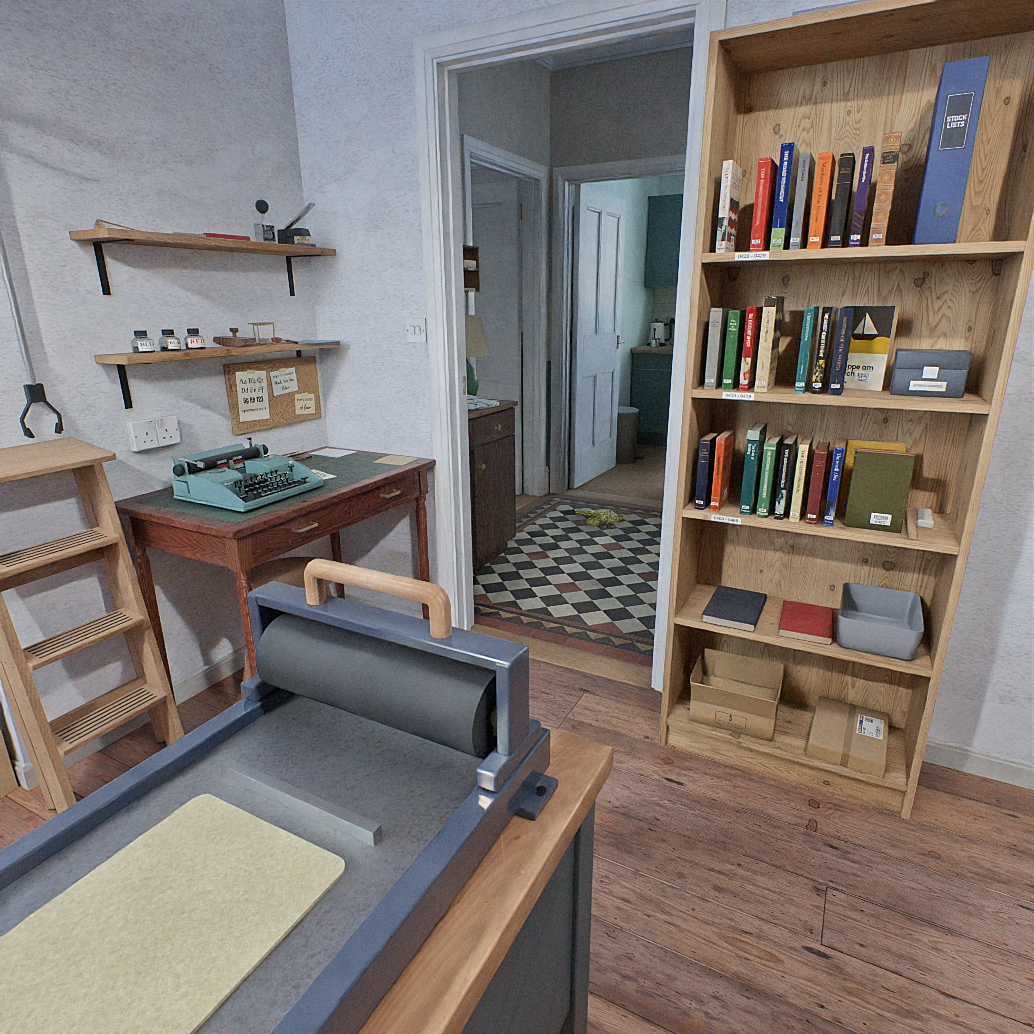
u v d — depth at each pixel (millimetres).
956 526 1574
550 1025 801
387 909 514
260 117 2210
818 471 1598
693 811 1751
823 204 1442
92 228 1796
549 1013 790
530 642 2619
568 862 772
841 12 1317
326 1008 442
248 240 2107
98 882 554
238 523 1745
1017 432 1620
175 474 1895
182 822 617
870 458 1553
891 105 1534
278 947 501
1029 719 1787
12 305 1639
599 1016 1250
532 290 4183
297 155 2366
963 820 1714
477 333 3115
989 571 1732
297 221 2289
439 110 2088
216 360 2192
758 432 1645
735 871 1566
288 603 743
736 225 1639
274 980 477
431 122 2094
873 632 1637
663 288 6178
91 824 615
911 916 1449
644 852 1622
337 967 469
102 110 1776
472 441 3013
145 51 1853
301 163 2379
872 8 1293
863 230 1494
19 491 1729
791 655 2017
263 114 2218
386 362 2453
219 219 2129
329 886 550
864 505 1588
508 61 2001
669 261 5797
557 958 788
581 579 3222
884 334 1574
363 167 2265
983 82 1258
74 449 1727
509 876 616
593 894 1508
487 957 542
